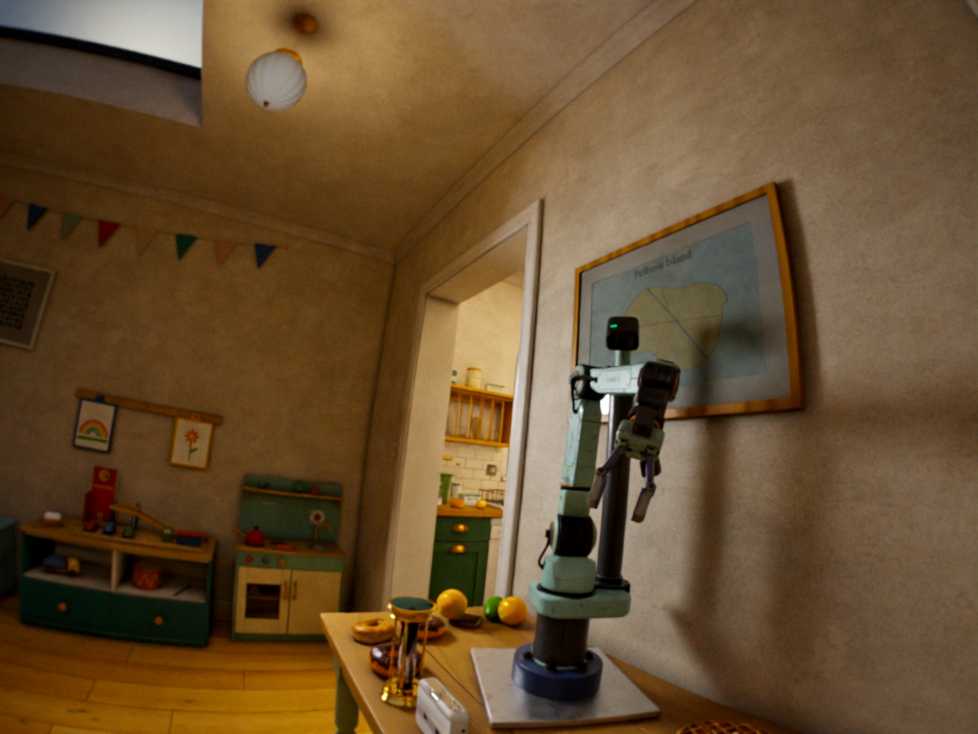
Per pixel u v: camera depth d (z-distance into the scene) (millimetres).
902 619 423
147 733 1010
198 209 2432
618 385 690
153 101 1631
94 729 904
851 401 577
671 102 1040
